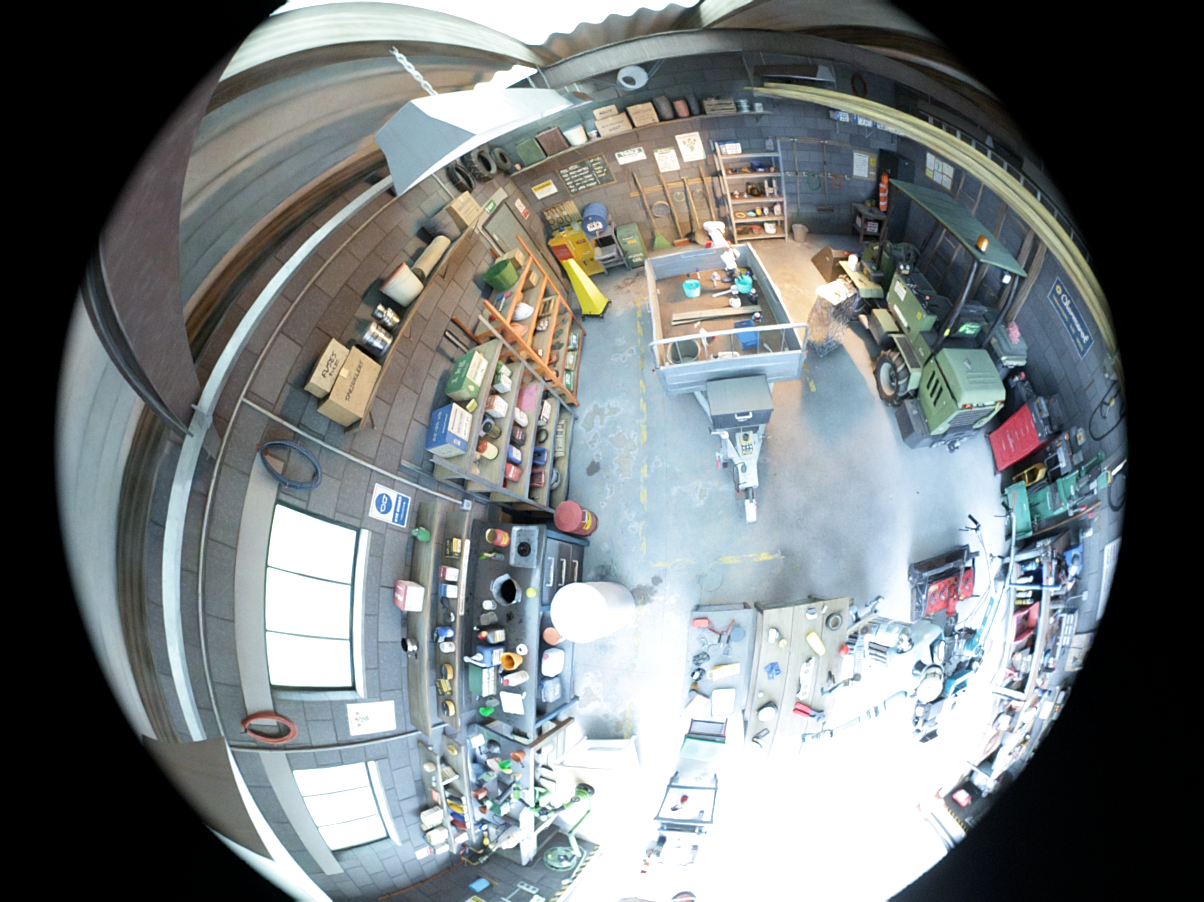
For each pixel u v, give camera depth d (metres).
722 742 1.328
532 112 0.434
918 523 1.542
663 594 2.478
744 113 1.617
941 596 0.998
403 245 1.733
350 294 1.374
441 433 1.860
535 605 2.004
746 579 2.224
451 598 1.842
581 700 2.289
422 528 1.786
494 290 2.818
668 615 2.379
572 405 3.713
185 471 0.185
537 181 3.263
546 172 3.116
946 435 1.301
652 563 2.636
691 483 2.777
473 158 2.130
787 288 3.071
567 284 4.719
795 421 2.526
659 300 3.090
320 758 0.490
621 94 1.843
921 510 1.560
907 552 1.523
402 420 1.857
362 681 1.079
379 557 1.535
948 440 1.353
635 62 0.658
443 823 0.750
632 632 2.435
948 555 1.167
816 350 2.611
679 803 1.148
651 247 4.397
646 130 2.363
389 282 1.479
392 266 1.673
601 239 4.336
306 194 0.567
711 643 1.724
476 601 2.208
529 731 1.565
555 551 2.383
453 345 2.368
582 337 3.985
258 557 0.754
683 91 1.658
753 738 1.055
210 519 0.518
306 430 1.155
